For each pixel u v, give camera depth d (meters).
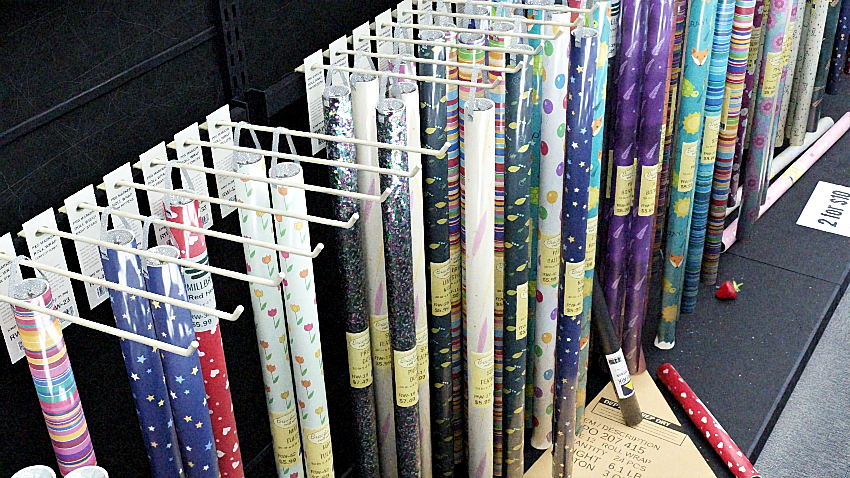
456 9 1.479
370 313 1.441
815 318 2.191
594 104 1.491
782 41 2.049
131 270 0.994
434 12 1.344
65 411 0.984
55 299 0.999
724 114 1.964
